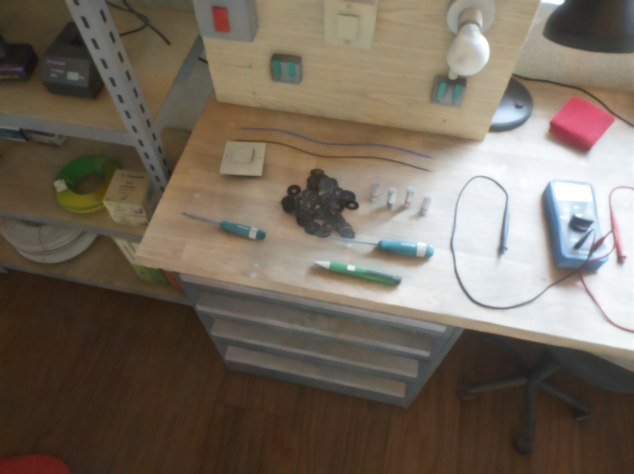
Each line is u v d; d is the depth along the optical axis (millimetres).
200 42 1100
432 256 860
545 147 988
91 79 950
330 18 785
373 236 884
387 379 1304
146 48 1065
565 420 1544
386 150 990
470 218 901
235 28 841
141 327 1730
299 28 866
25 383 1631
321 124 1030
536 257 856
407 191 879
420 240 878
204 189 945
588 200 868
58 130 981
